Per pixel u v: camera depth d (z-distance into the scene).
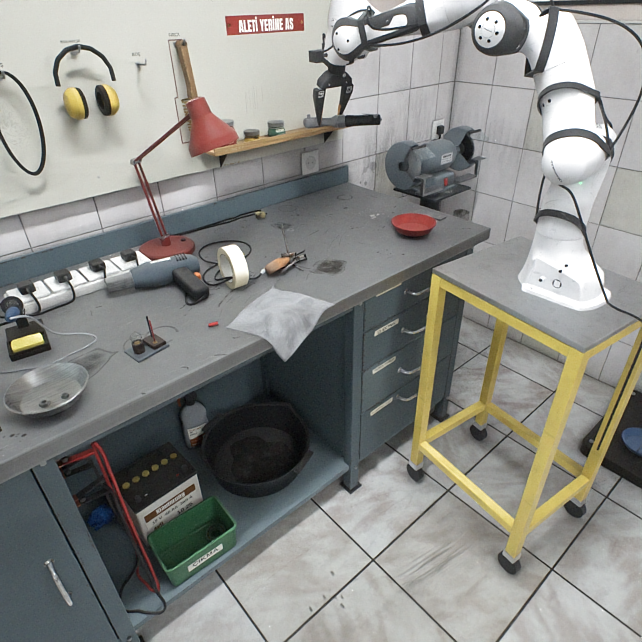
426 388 1.578
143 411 0.974
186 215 1.624
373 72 1.932
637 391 2.153
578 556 1.576
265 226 1.672
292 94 1.687
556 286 1.209
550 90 1.040
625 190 1.910
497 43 1.040
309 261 1.440
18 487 0.903
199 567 1.413
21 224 1.324
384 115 2.067
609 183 1.944
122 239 1.511
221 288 1.313
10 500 0.903
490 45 1.048
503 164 2.252
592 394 2.215
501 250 1.455
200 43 1.413
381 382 1.633
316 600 1.476
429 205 2.174
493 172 2.305
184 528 1.497
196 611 1.456
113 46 1.270
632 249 1.971
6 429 0.888
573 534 1.641
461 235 1.577
